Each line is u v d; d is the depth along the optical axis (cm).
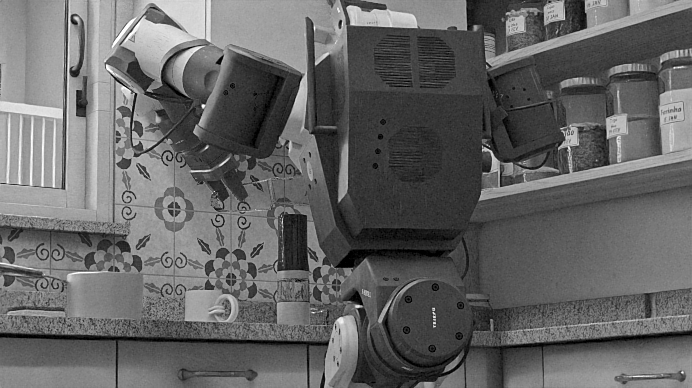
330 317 343.5
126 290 261.2
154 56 226.9
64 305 302.0
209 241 328.5
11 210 300.7
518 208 351.0
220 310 303.0
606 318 335.8
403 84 205.1
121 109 319.2
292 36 309.3
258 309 331.4
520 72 225.3
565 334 279.9
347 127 203.6
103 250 311.8
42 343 237.8
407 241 210.9
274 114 217.3
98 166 314.5
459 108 206.6
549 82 355.1
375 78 204.4
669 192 325.4
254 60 214.1
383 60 205.5
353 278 213.2
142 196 319.5
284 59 307.1
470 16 384.5
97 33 319.6
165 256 321.0
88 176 317.2
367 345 206.5
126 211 316.5
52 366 238.3
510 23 337.2
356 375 209.2
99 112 316.4
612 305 334.7
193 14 302.5
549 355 288.5
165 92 258.6
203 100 220.7
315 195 217.7
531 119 224.5
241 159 336.8
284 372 266.2
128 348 247.3
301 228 274.1
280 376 265.5
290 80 216.8
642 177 308.9
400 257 206.7
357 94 203.3
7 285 297.2
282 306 271.7
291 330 263.5
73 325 237.3
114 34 321.4
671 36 313.9
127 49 232.2
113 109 318.7
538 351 291.0
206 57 220.5
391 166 226.5
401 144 218.8
